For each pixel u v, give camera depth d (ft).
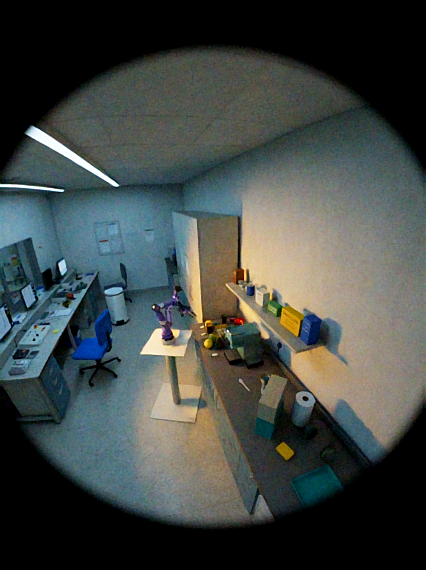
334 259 3.802
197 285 8.339
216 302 8.315
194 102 2.816
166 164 7.934
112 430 7.080
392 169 2.486
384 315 2.978
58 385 7.553
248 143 5.257
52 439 6.459
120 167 7.757
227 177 7.967
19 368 6.304
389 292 2.862
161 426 7.303
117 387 8.989
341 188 3.383
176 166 8.540
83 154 4.958
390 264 2.793
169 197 16.753
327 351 4.269
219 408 5.806
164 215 17.129
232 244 7.648
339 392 4.026
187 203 15.874
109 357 10.851
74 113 2.632
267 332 6.699
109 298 13.114
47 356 7.161
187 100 2.737
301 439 3.990
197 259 7.650
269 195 5.505
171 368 7.428
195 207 13.602
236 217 7.335
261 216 6.057
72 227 15.321
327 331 4.211
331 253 3.850
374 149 2.660
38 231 12.286
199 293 8.180
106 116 2.982
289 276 5.207
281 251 5.379
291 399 4.939
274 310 5.298
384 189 2.675
